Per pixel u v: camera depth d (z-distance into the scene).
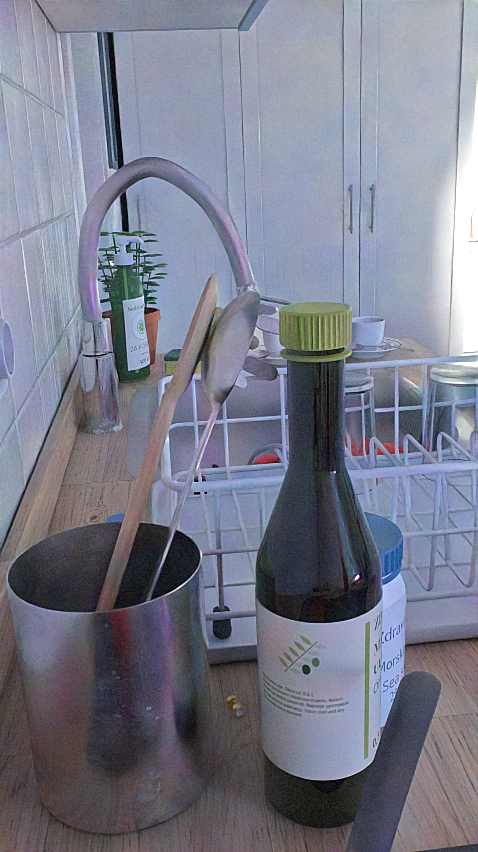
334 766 0.384
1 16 0.792
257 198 3.352
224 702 0.499
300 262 3.464
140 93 3.183
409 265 3.521
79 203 1.440
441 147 3.379
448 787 0.423
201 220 3.362
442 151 3.384
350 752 0.384
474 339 3.817
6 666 0.534
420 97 3.307
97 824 0.399
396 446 0.829
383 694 0.458
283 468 0.882
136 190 3.289
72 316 1.254
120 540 0.438
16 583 0.414
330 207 3.405
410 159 3.380
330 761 0.383
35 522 0.685
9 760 0.457
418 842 0.390
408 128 3.340
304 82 3.239
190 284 3.440
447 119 3.346
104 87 2.495
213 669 0.533
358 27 3.190
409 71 3.270
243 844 0.393
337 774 0.386
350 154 3.339
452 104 3.330
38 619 0.369
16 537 0.627
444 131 3.360
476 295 3.750
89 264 0.979
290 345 0.340
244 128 3.260
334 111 3.286
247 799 0.421
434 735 0.462
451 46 3.258
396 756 0.305
